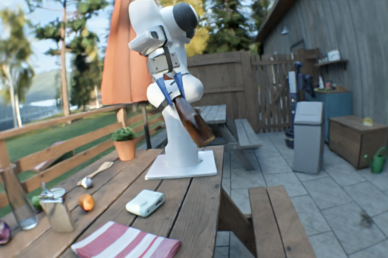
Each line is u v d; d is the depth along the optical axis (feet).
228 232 4.538
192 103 14.015
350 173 5.796
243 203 5.827
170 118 2.906
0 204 2.451
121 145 3.532
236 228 3.147
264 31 25.164
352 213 3.717
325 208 4.423
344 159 7.106
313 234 3.600
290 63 12.214
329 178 5.984
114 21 5.471
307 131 6.650
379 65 5.584
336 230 3.397
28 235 1.261
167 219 1.736
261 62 12.610
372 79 6.283
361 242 2.620
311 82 9.174
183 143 2.939
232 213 3.114
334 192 5.024
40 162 3.874
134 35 5.089
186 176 2.674
